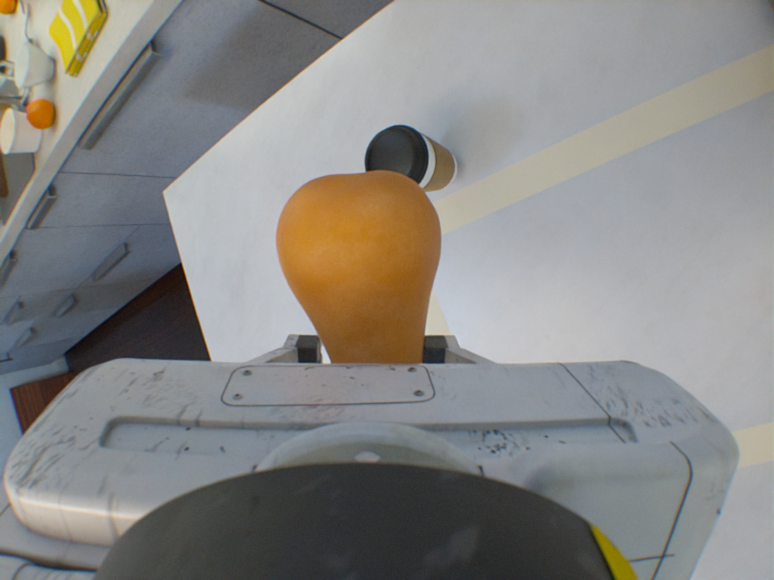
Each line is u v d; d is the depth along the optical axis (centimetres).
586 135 42.8
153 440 11.6
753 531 37.1
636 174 40.8
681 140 38.2
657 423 11.7
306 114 60.9
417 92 51.9
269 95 99.7
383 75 54.0
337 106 58.1
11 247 113.5
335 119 58.5
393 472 5.7
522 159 46.5
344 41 56.4
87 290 180.5
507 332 49.4
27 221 105.4
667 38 37.5
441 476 5.7
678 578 10.0
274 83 95.9
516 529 5.1
